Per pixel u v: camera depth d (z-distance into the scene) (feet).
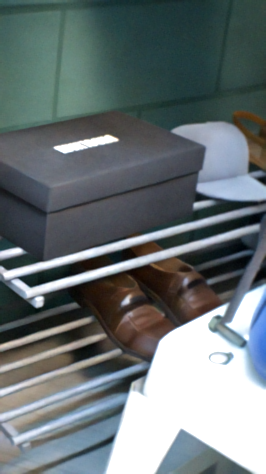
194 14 5.338
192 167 4.152
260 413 2.609
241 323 3.047
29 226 3.808
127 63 5.198
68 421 4.054
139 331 4.541
